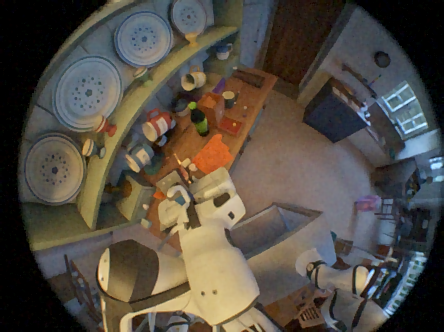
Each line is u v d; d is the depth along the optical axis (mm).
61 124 97
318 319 393
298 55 1092
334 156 1492
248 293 87
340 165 1473
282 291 469
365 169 1470
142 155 344
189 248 137
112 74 170
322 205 1387
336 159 1486
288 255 508
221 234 156
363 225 1314
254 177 1441
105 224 274
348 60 525
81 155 190
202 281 96
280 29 794
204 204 190
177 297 90
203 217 170
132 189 423
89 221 200
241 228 1354
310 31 616
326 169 1461
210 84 634
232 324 173
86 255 673
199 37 314
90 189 215
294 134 1530
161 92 441
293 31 742
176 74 445
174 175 174
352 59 478
